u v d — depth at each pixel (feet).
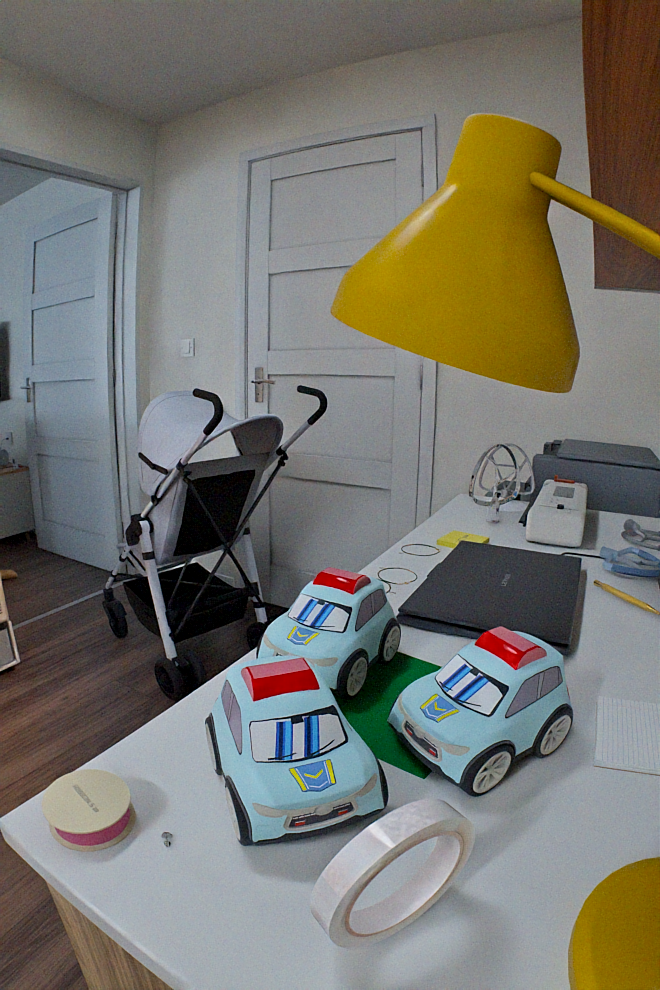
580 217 4.849
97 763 1.241
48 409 9.051
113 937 0.784
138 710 5.155
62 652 6.170
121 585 8.444
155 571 5.492
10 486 9.826
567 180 4.807
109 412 8.217
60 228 8.074
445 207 0.719
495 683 1.229
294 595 7.679
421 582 2.590
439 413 6.121
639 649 1.824
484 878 0.904
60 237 8.169
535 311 0.689
